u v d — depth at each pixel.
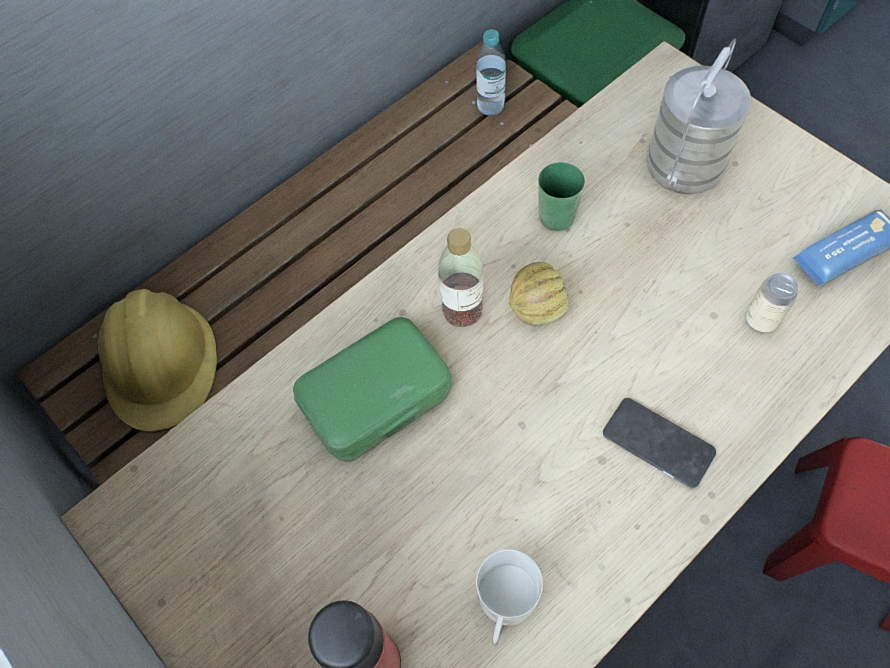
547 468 1.182
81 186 1.488
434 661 1.065
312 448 1.211
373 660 0.861
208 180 1.708
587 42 1.986
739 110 1.269
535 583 1.095
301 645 1.081
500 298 1.320
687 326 1.282
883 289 1.298
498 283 1.333
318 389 1.174
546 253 1.357
